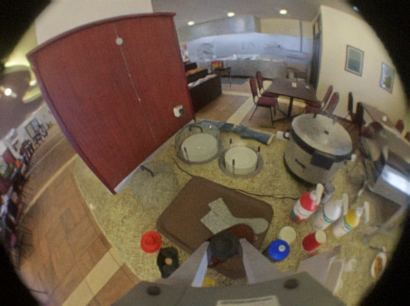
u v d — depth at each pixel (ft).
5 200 4.235
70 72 1.447
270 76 16.078
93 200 2.874
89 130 2.104
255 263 0.269
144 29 2.145
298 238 1.662
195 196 2.303
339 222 1.359
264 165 2.838
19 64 1.938
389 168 0.837
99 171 2.485
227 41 17.624
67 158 11.216
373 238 1.006
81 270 3.717
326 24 4.415
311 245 1.369
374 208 1.353
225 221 1.881
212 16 11.647
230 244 0.425
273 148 3.152
